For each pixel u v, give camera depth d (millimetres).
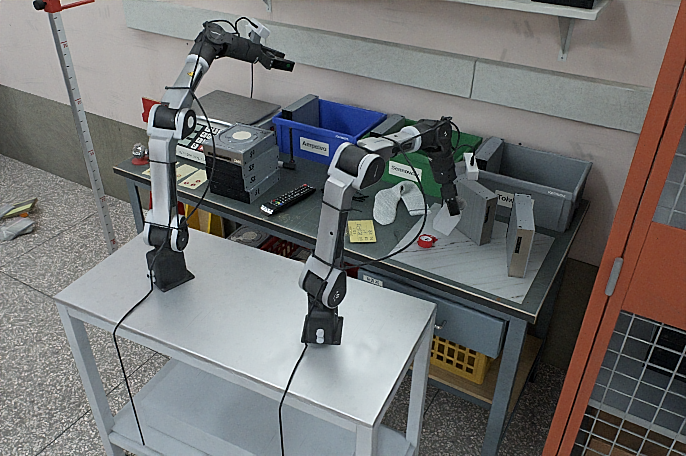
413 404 1621
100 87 2866
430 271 1506
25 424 2012
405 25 1912
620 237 1075
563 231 1656
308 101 2053
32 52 3015
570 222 1692
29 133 3387
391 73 1968
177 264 1485
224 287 1497
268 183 1839
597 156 1794
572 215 1678
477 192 1549
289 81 2260
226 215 1822
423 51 1879
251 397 1710
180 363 1817
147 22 2434
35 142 3399
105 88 2850
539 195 1639
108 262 1580
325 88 2190
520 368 1996
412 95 2018
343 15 2010
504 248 1591
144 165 1973
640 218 1037
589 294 2025
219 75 2431
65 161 3331
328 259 1254
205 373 1785
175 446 1690
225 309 1429
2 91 3324
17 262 2760
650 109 948
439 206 1766
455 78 1860
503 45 1782
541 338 2112
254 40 1548
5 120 3455
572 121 1783
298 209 1751
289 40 2115
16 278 2662
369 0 1935
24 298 2549
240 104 2125
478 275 1494
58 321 2432
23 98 3248
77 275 2683
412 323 1393
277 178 1881
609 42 1630
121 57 2686
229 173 1745
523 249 1438
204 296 1468
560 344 2185
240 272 1549
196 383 1752
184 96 1390
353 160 1205
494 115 1901
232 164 1719
